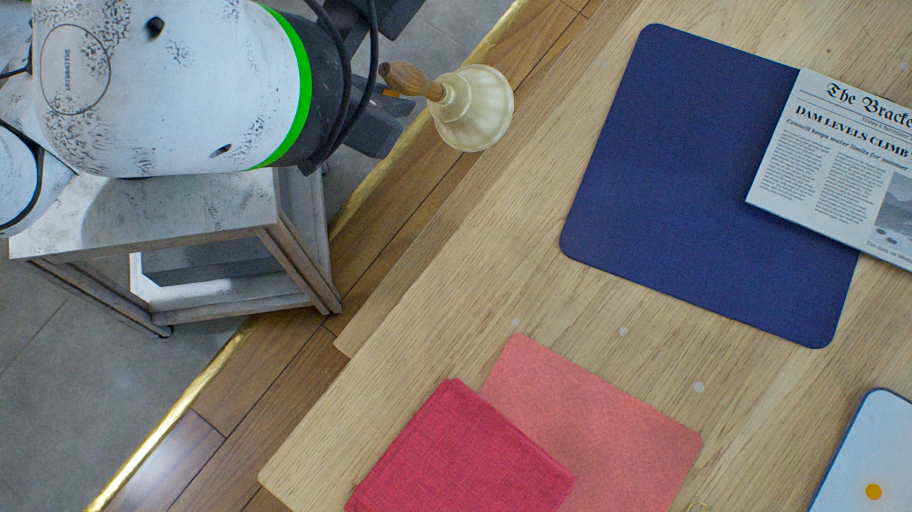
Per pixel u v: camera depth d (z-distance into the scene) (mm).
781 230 1183
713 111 1231
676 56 1254
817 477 1103
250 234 1415
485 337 1167
